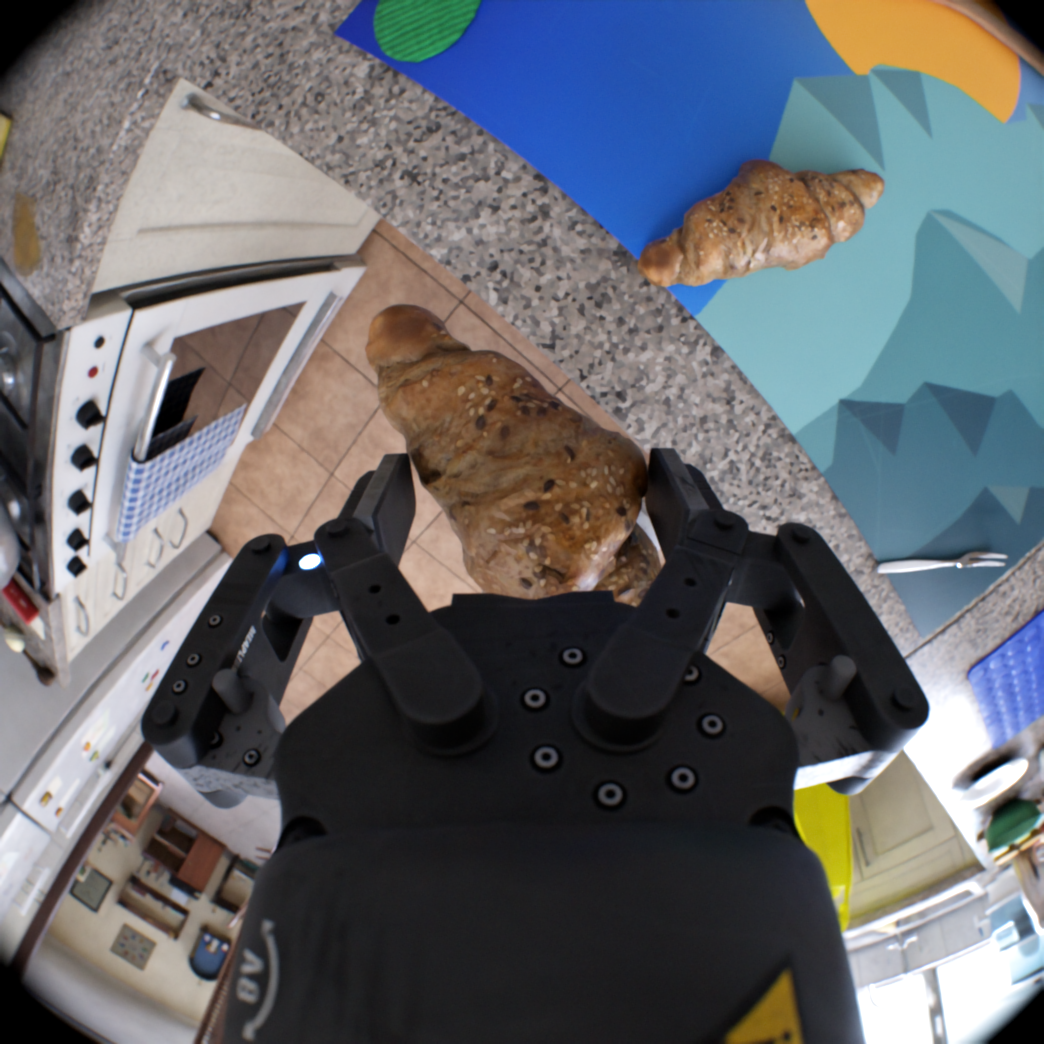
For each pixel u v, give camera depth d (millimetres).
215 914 3864
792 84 184
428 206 259
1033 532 292
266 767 65
